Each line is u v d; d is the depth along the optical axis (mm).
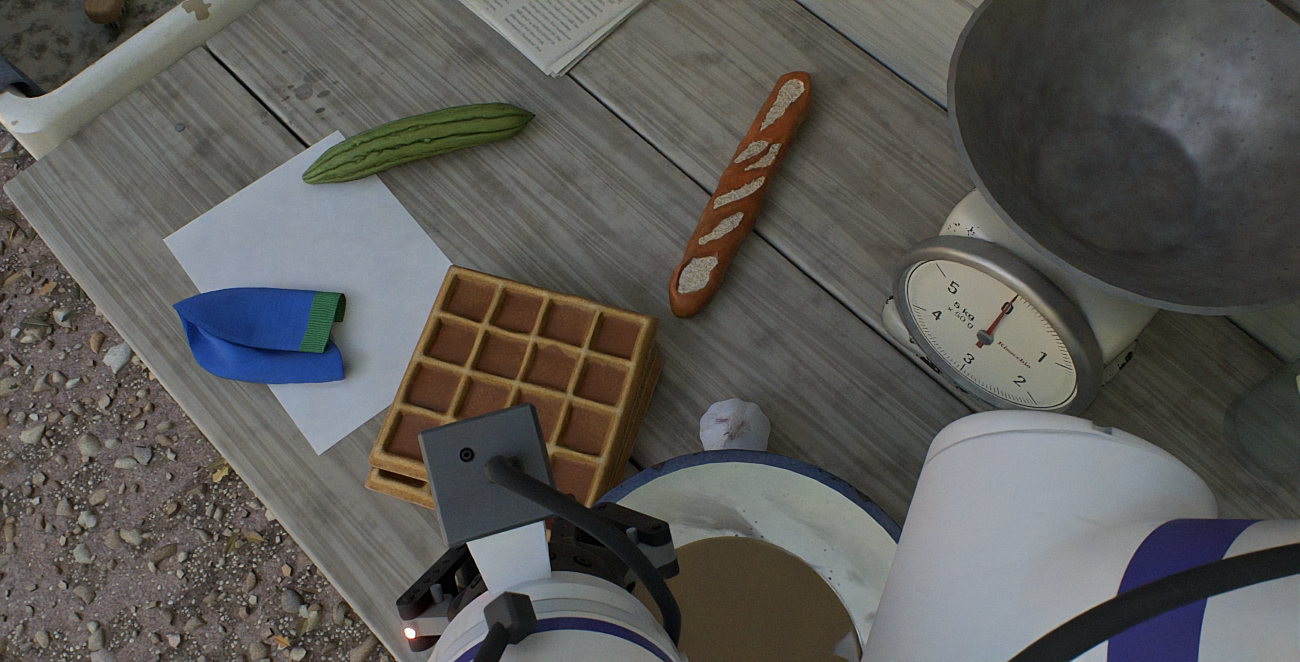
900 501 702
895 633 320
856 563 633
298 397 738
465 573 485
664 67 860
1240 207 538
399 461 668
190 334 753
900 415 728
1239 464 710
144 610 1530
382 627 671
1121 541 287
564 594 335
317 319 750
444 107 845
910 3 791
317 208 804
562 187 811
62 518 1590
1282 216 516
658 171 817
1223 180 553
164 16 857
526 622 297
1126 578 274
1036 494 312
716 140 829
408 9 888
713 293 753
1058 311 573
